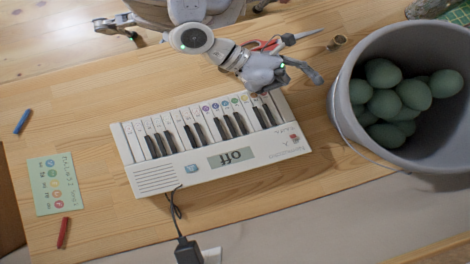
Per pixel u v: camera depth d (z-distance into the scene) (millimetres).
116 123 705
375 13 843
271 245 481
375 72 624
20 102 772
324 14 845
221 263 459
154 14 1239
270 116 699
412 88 614
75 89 783
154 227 658
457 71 628
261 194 682
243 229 603
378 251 364
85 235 652
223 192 686
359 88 607
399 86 637
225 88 777
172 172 659
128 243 646
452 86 596
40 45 1590
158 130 701
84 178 701
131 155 679
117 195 686
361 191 634
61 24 1632
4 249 891
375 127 664
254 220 646
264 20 843
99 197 684
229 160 667
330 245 420
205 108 718
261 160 666
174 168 662
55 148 728
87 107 765
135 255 602
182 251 443
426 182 559
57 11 1662
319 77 687
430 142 629
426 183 554
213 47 615
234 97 726
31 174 703
